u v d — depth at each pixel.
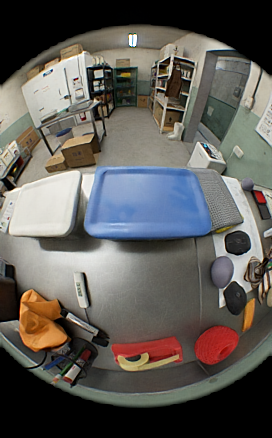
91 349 0.128
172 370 0.088
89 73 1.095
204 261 0.241
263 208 0.320
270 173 0.436
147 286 0.218
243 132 0.581
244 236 0.231
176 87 1.025
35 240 0.241
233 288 0.190
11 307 0.099
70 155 1.314
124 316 0.185
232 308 0.158
